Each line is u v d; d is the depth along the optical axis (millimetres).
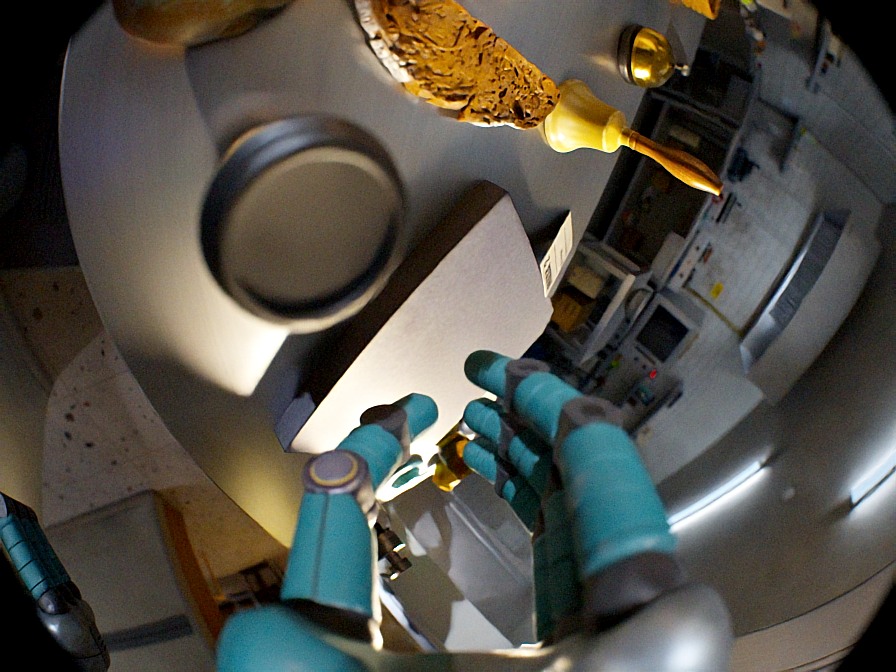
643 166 2061
